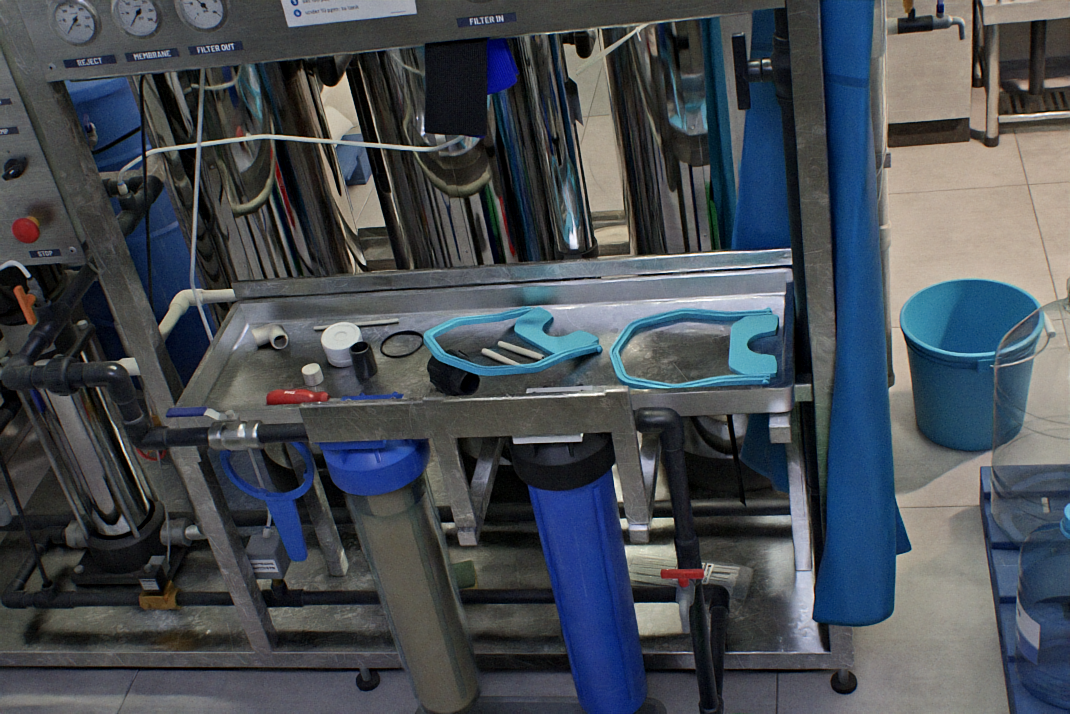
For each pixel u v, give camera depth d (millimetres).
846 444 1968
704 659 2066
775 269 2116
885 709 2318
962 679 2341
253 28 1792
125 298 2088
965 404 2713
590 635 2009
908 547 2223
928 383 2736
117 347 3402
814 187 1808
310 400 2079
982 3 3520
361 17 1759
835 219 1846
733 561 2512
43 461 3301
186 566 2752
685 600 1891
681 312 2122
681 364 2030
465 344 2165
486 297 2219
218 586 2688
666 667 2387
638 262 2154
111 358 3461
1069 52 4027
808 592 2421
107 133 3052
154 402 2204
